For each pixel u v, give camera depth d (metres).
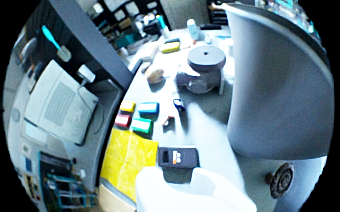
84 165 0.342
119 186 0.260
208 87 0.333
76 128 0.389
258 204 0.089
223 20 1.193
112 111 0.470
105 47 0.343
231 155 0.218
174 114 0.346
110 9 1.427
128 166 0.296
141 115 0.394
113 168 0.307
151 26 1.615
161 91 0.421
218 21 1.258
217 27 0.556
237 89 0.088
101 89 0.547
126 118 0.385
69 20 0.121
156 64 0.544
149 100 0.419
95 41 0.283
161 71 0.429
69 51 0.254
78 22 0.165
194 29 0.503
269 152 0.062
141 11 1.618
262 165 0.158
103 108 0.493
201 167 0.233
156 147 0.302
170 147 0.263
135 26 1.377
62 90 0.299
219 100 0.312
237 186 0.162
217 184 0.058
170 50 0.553
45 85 0.191
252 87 0.053
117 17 1.729
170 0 1.365
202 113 0.313
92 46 0.278
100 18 1.648
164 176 0.250
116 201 0.219
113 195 0.236
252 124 0.074
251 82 0.052
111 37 2.164
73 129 0.369
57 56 0.269
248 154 0.136
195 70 0.297
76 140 0.379
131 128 0.354
